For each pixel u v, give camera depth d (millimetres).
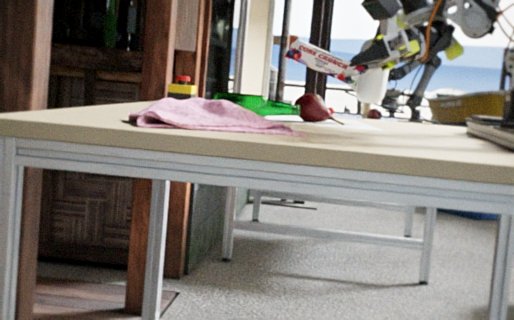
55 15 6572
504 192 1183
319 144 1263
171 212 3908
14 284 1322
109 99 4028
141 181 3266
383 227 5894
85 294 3547
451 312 3764
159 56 3217
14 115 1327
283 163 1218
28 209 1895
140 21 4123
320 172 1213
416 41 1519
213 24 5146
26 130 1252
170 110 1395
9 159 1270
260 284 3966
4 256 1283
